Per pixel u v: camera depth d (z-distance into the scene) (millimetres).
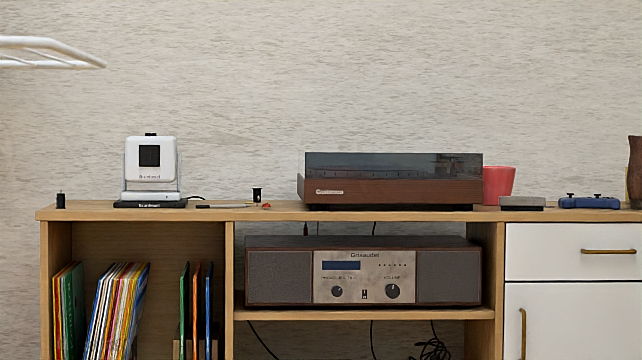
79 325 2881
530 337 2729
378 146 3116
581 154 3155
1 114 3043
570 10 3130
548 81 3137
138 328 2969
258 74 3083
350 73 3099
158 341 3044
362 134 3111
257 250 2706
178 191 2806
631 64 3150
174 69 3067
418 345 2967
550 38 3131
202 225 3035
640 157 2791
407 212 2688
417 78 3112
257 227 3106
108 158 3068
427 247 2735
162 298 3039
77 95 3053
